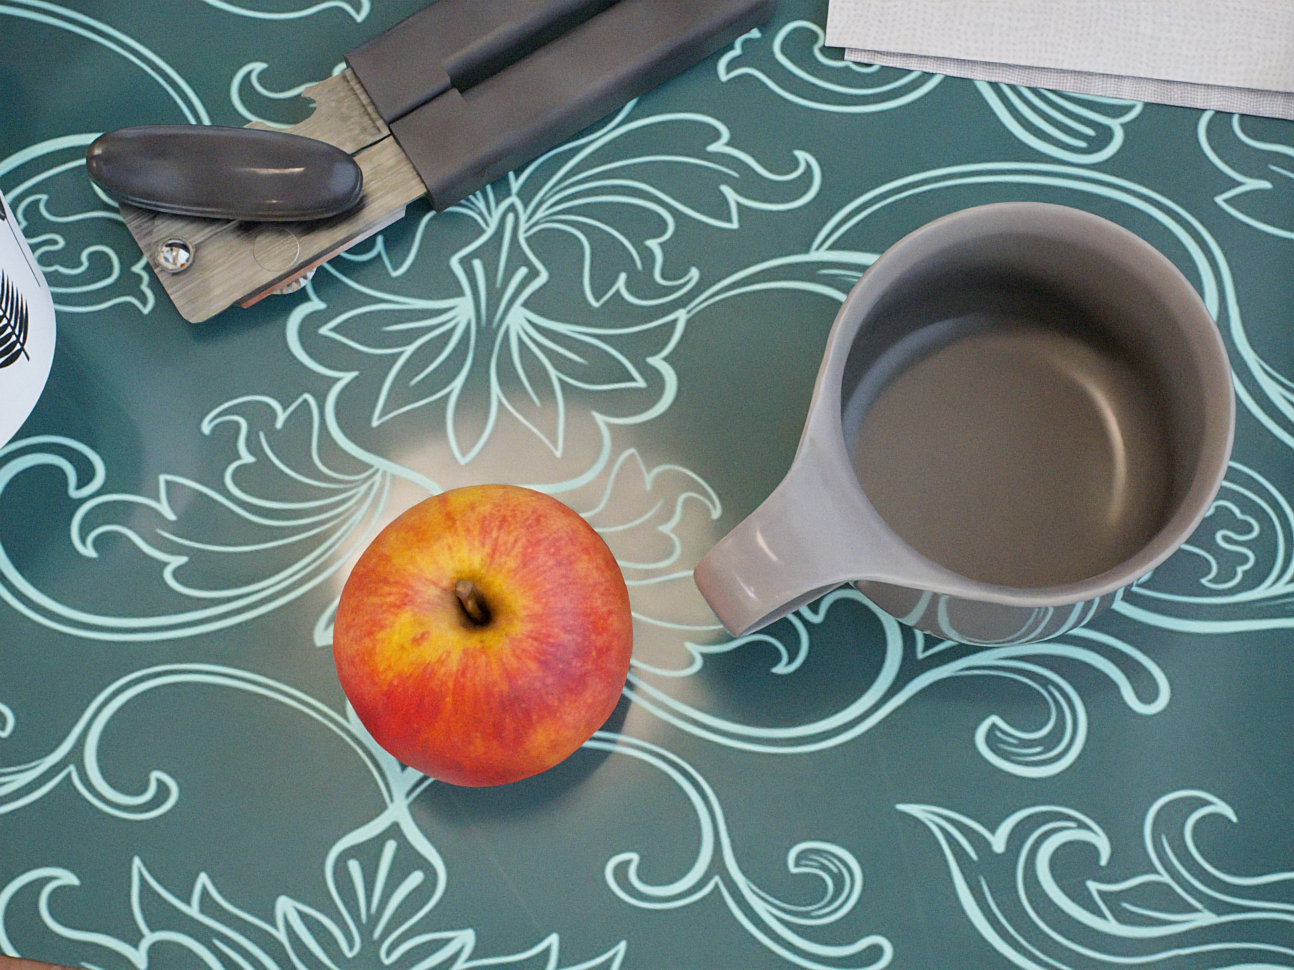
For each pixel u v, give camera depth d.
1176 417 0.584
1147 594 0.608
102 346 0.620
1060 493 0.607
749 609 0.525
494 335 0.621
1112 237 0.553
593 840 0.595
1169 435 0.595
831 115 0.634
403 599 0.541
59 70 0.635
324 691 0.602
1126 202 0.629
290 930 0.590
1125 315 0.584
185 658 0.603
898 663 0.604
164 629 0.605
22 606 0.606
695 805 0.597
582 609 0.543
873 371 0.612
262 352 0.620
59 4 0.638
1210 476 0.542
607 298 0.623
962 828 0.596
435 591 0.542
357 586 0.550
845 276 0.625
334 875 0.593
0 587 0.607
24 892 0.591
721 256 0.626
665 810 0.597
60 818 0.595
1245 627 0.607
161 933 0.590
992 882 0.594
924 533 0.605
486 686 0.536
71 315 0.621
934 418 0.611
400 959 0.589
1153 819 0.597
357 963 0.589
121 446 0.614
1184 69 0.632
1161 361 0.582
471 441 0.615
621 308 0.623
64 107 0.633
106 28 0.637
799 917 0.592
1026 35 0.634
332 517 0.611
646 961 0.589
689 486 0.613
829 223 0.628
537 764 0.554
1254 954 0.591
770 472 0.614
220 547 0.609
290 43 0.637
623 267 0.625
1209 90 0.635
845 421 0.609
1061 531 0.605
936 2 0.636
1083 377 0.613
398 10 0.639
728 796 0.597
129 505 0.611
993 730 0.601
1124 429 0.610
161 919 0.590
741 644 0.605
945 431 0.610
